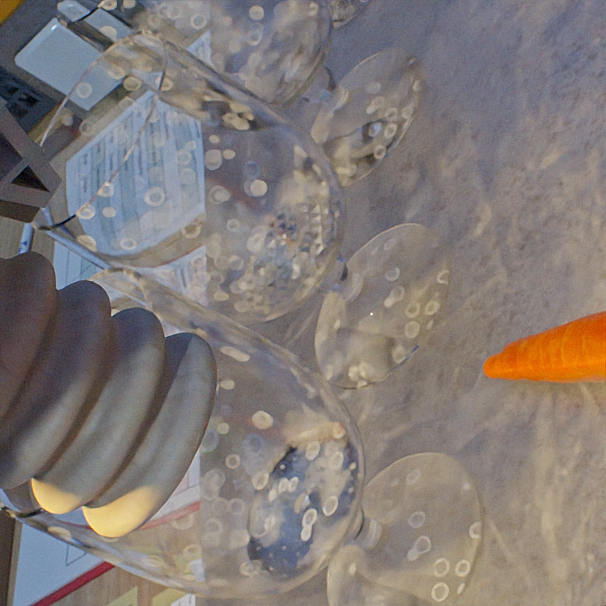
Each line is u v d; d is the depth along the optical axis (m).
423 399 0.493
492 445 0.457
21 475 0.115
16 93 3.110
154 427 0.118
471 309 0.496
